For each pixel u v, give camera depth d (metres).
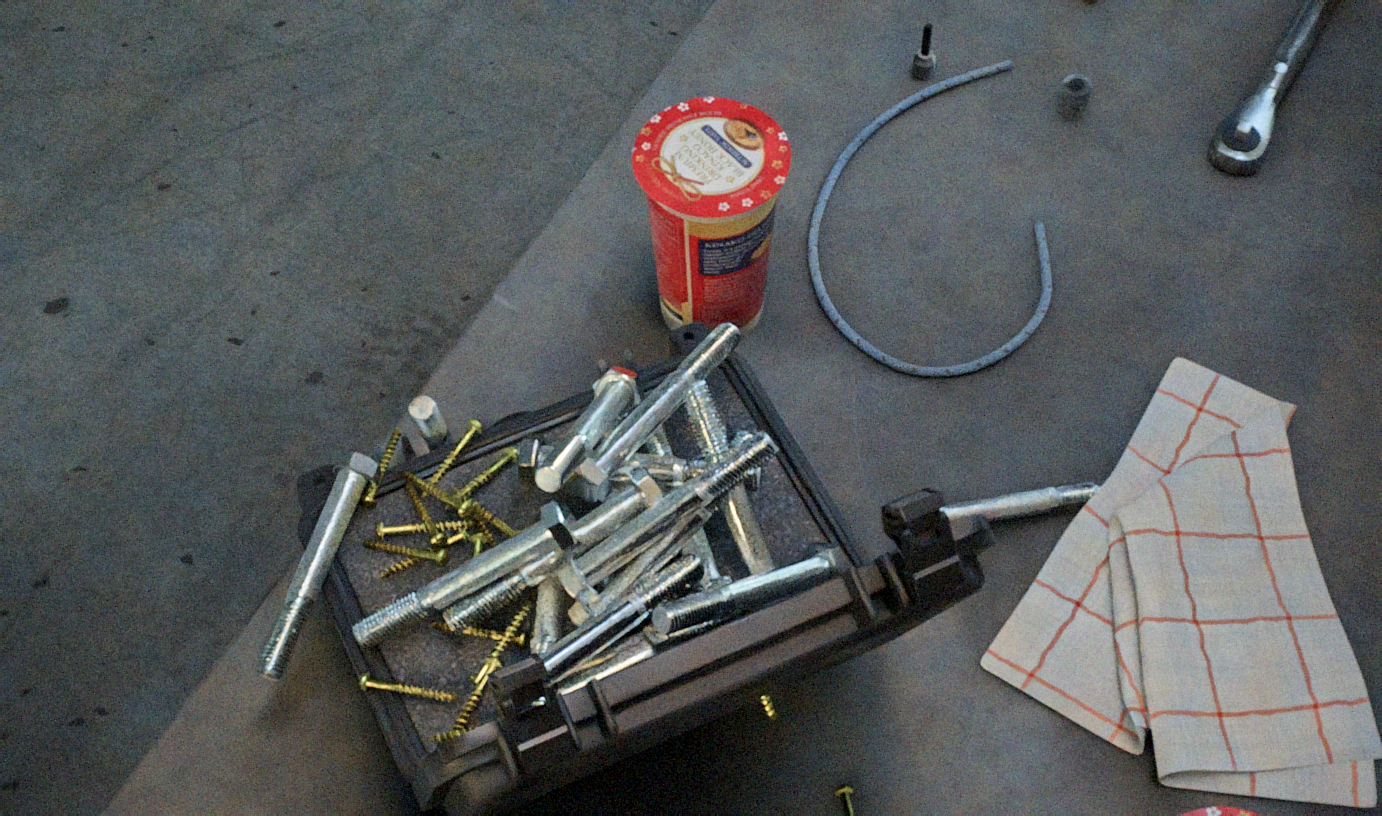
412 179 2.173
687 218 0.904
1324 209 1.032
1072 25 1.107
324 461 1.972
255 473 1.966
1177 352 0.983
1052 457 0.950
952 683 0.885
